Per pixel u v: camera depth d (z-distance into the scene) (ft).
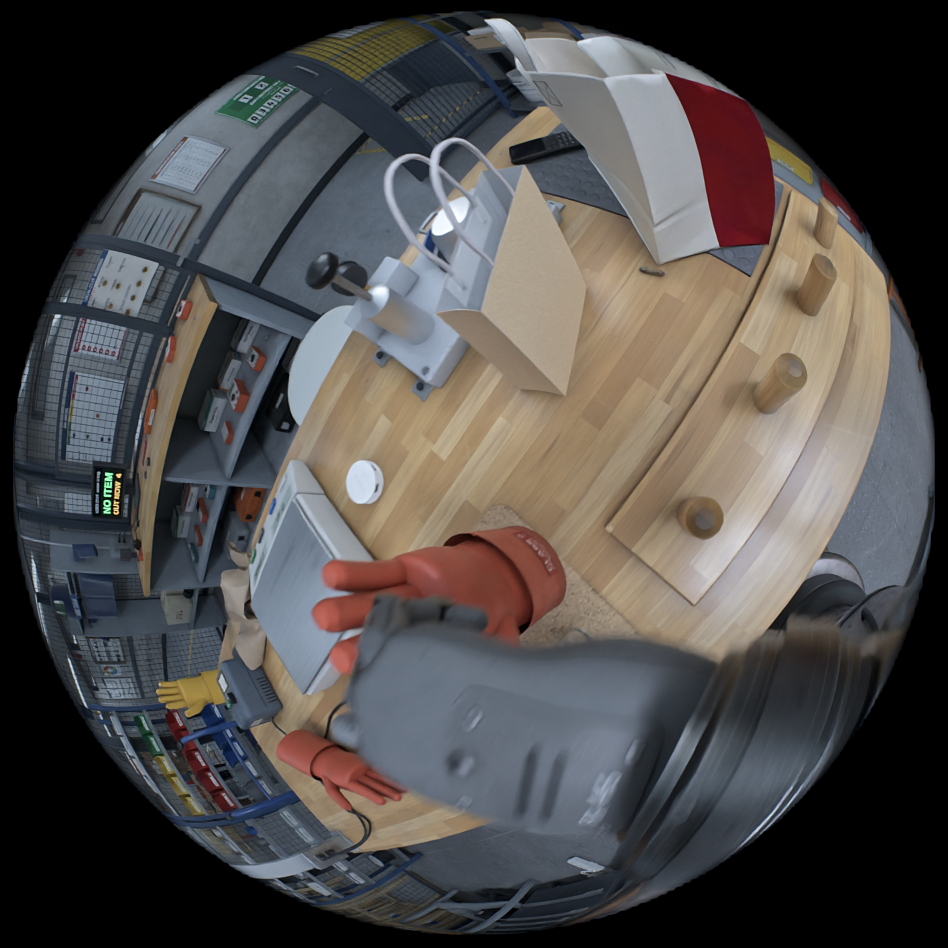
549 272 0.967
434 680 0.215
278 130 5.577
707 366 1.070
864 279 0.590
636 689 0.165
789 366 0.647
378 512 1.731
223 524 7.915
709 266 1.054
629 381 1.213
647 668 0.174
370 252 6.493
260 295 5.504
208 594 9.012
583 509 1.265
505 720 0.180
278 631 1.699
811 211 0.674
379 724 0.222
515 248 0.777
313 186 8.058
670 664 0.173
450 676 0.213
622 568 1.176
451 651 0.229
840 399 0.782
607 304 1.264
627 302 1.224
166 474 4.342
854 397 0.741
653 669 0.172
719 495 0.985
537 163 1.440
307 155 7.037
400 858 4.437
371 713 0.230
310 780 2.018
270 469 6.609
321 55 1.970
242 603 1.985
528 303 0.900
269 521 1.955
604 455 1.243
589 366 1.289
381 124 4.317
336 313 3.289
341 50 2.039
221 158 5.064
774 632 1.599
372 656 0.258
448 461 1.557
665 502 1.073
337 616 0.529
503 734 0.175
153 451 4.137
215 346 5.477
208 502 5.819
